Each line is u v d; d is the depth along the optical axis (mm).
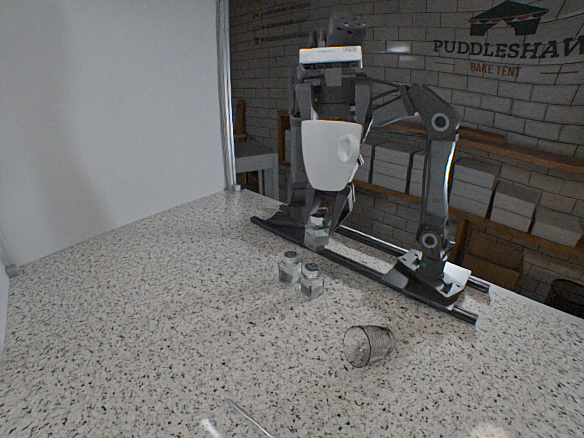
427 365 497
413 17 1620
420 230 664
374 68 1971
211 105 1150
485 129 1586
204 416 415
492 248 1746
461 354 508
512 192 1427
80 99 773
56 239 840
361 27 414
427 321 604
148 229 1004
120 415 393
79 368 465
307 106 433
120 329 578
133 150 975
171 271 785
